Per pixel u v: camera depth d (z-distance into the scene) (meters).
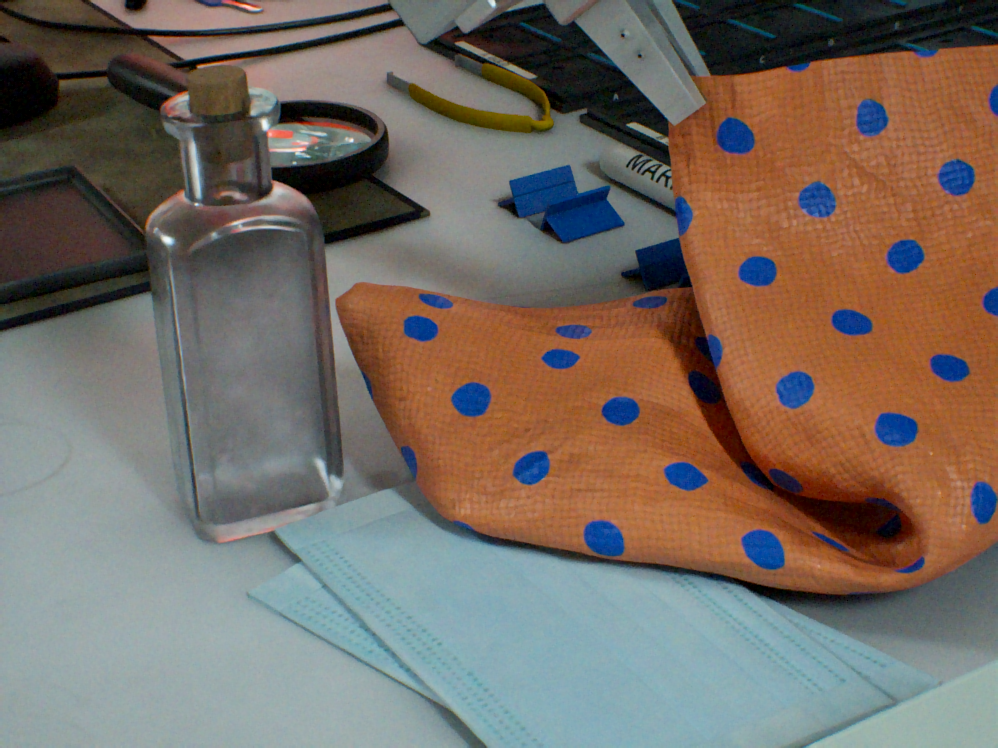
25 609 0.609
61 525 0.651
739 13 1.085
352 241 0.845
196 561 0.629
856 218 0.629
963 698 0.470
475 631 0.575
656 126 0.944
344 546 0.622
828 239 0.627
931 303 0.614
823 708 0.539
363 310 0.651
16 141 0.956
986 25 1.059
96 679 0.576
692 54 0.625
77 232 0.847
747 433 0.602
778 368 0.598
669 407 0.619
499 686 0.553
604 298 0.787
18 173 0.920
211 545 0.637
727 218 0.627
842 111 0.631
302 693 0.567
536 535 0.602
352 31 1.084
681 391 0.627
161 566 0.627
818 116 0.627
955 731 0.460
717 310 0.615
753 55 1.024
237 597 0.611
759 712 0.538
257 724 0.555
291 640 0.590
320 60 1.055
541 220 0.858
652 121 0.950
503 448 0.616
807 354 0.598
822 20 1.076
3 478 0.679
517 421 0.621
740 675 0.552
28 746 0.550
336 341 0.762
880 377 0.590
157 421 0.711
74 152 0.941
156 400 0.725
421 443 0.628
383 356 0.643
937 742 0.456
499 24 1.083
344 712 0.558
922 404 0.583
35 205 0.875
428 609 0.587
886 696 0.543
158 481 0.674
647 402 0.619
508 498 0.606
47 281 0.798
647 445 0.605
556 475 0.604
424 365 0.636
